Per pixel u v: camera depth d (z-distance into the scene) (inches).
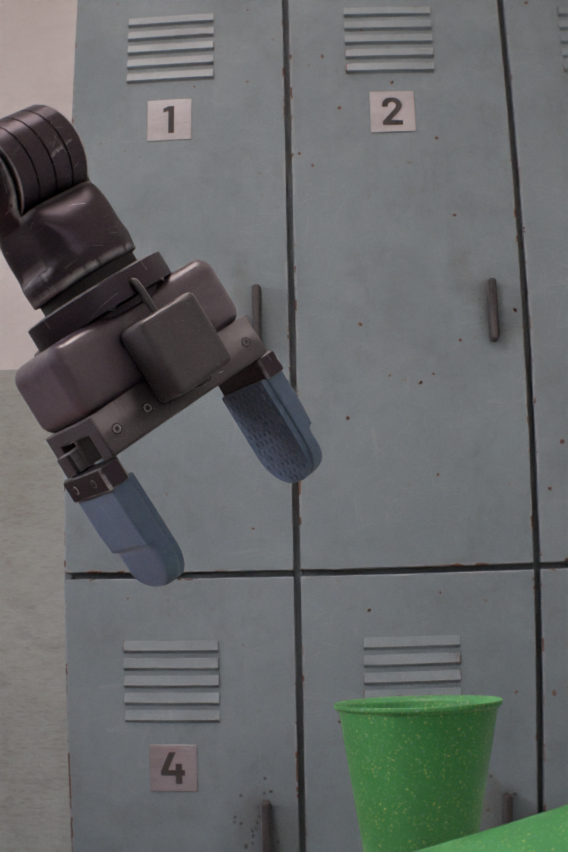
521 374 61.95
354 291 62.98
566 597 60.25
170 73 65.18
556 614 60.15
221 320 22.20
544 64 64.31
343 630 60.57
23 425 78.79
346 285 63.04
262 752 59.90
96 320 21.02
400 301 62.79
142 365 20.93
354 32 65.07
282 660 60.51
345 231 63.46
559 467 61.19
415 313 62.66
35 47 82.65
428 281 62.87
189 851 59.33
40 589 77.22
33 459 78.44
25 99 82.10
